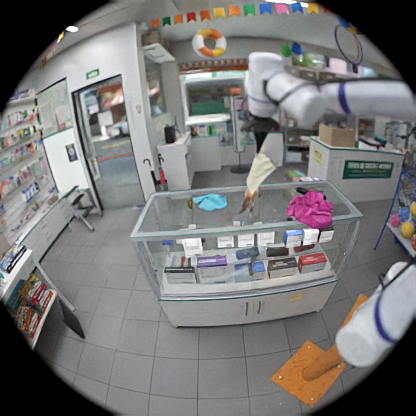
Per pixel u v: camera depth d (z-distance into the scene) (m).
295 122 3.826
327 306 1.425
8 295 0.762
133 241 0.928
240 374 1.057
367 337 0.291
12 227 1.830
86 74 2.009
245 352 1.214
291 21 1.956
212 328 1.428
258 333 1.343
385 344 0.248
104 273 1.990
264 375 1.022
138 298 1.713
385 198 2.732
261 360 1.135
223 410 0.809
